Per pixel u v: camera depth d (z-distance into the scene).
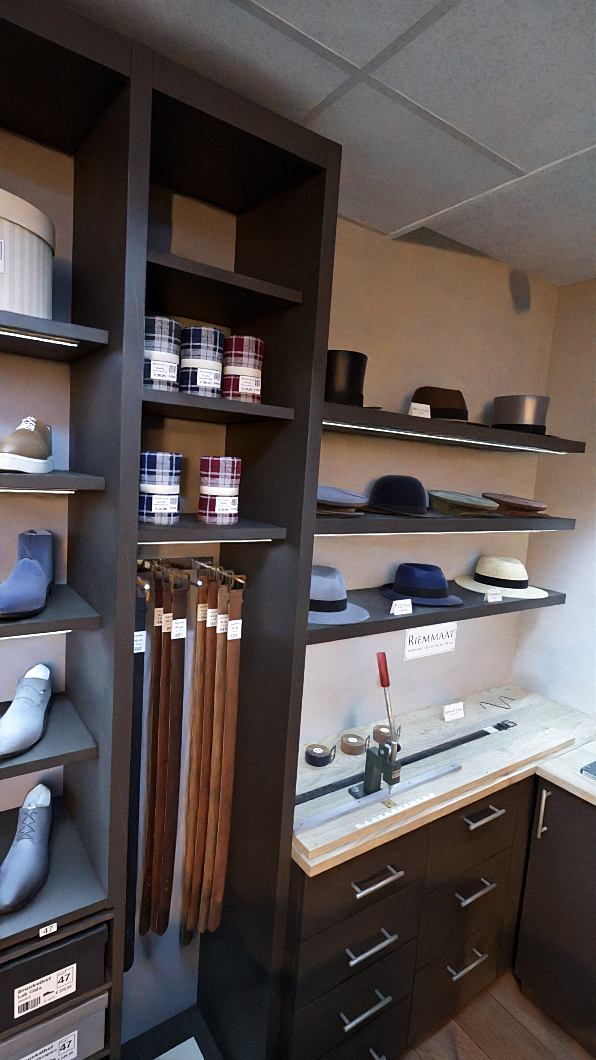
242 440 1.484
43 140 1.206
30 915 1.061
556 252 2.043
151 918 1.531
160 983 1.693
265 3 0.933
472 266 2.070
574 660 2.359
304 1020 1.409
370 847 1.432
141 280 0.985
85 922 1.097
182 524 1.245
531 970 1.909
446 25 0.953
